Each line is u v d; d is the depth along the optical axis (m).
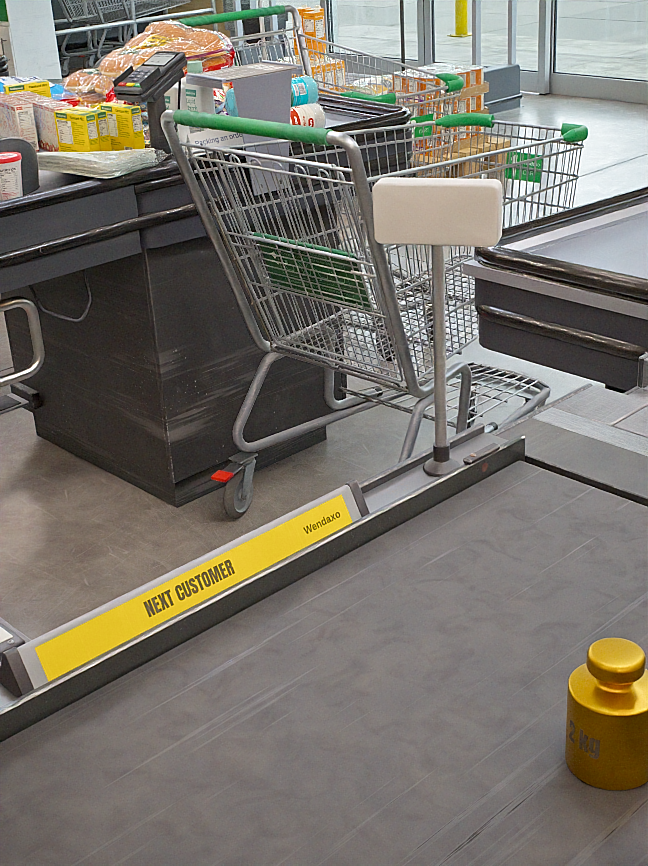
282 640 1.066
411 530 1.228
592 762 0.870
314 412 3.327
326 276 2.637
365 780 0.898
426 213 1.193
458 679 1.002
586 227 2.194
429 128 3.695
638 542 1.182
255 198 2.892
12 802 0.898
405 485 1.292
